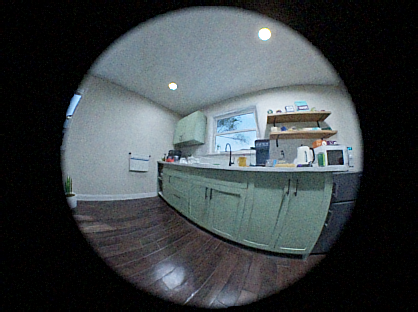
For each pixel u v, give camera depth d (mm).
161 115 1808
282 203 434
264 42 331
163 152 1922
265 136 1095
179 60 705
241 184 655
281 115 794
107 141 821
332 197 202
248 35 307
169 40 367
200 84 1233
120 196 962
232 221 638
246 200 604
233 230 610
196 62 774
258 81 988
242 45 458
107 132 803
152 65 671
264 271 210
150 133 1611
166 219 926
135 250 285
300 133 642
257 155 883
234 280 195
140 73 731
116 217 527
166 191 1386
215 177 820
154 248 401
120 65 402
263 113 1130
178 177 1115
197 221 863
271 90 1035
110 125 835
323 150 361
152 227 677
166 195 1378
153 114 1619
